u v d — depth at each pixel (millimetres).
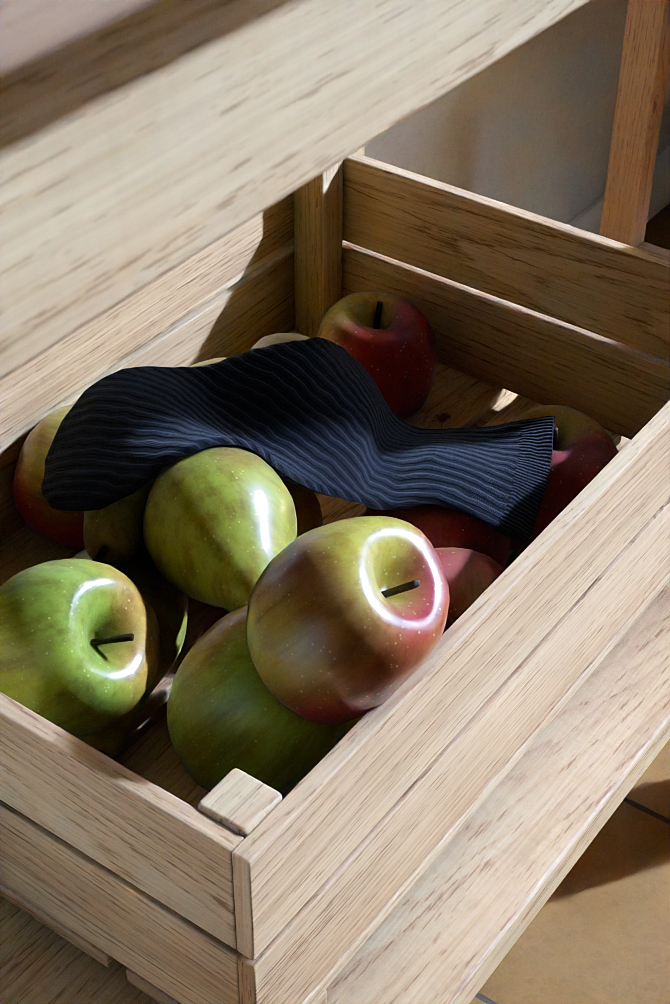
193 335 914
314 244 952
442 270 933
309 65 285
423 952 674
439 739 643
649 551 785
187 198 270
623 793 760
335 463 754
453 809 690
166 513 692
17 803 622
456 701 643
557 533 671
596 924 1071
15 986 660
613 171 1407
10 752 603
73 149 242
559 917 1075
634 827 1135
